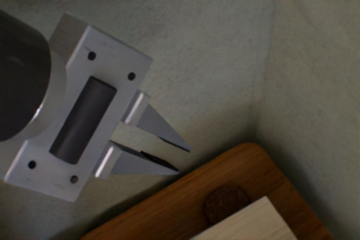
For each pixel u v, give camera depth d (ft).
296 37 3.116
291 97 3.445
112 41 1.753
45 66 1.601
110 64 1.776
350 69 2.858
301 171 3.762
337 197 3.532
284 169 3.948
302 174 3.770
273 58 3.410
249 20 3.108
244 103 3.683
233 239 3.125
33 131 1.675
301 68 3.216
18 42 1.553
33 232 3.468
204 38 3.018
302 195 3.904
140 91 1.886
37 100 1.592
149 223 3.595
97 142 1.849
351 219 3.511
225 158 3.746
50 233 3.575
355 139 3.097
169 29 2.830
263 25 3.205
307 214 3.587
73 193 1.867
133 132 3.278
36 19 2.366
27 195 3.177
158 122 1.970
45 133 1.741
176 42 2.925
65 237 3.702
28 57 1.565
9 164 1.730
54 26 2.442
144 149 3.458
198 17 2.878
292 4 3.006
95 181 3.427
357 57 2.769
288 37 3.180
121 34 2.684
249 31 3.177
